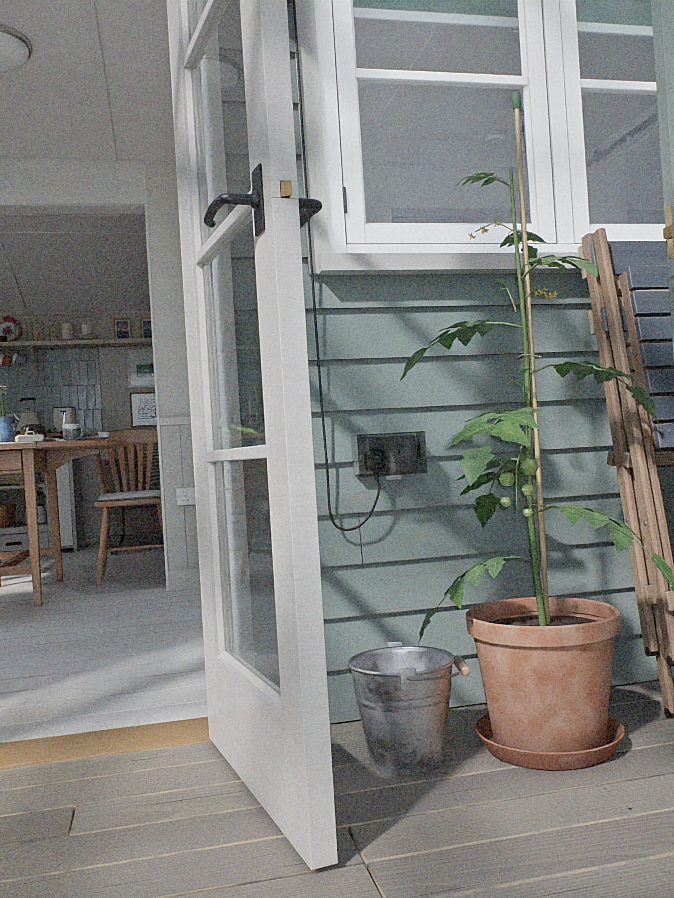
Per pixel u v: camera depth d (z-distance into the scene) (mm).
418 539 1891
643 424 1759
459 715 1834
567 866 1154
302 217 1326
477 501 1881
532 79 1986
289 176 1189
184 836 1319
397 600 1875
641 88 2058
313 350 1845
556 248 1983
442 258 1865
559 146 1991
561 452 1982
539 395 1963
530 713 1507
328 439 1851
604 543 2003
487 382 1938
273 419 1223
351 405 1860
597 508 1997
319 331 1853
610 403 1841
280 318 1176
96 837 1334
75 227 5453
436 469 1909
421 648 1679
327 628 1845
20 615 3474
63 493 6048
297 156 1857
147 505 5705
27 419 6312
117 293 6389
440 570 1905
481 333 1733
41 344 6376
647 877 1113
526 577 1948
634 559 1782
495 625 1516
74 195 3855
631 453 1763
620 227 2030
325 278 1860
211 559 1669
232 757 1573
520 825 1288
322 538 1844
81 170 3864
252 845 1273
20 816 1434
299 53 1841
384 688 1500
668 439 1743
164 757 1681
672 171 1551
